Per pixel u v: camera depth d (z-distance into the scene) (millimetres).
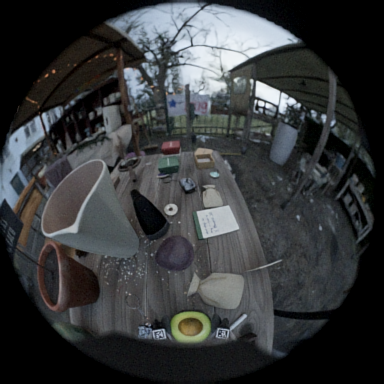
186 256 171
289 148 1486
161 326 72
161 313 123
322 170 867
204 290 152
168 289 162
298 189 813
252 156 2047
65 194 112
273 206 1154
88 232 78
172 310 130
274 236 889
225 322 76
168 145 433
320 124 1240
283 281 539
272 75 904
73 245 70
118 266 187
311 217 923
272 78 1005
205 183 365
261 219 1053
